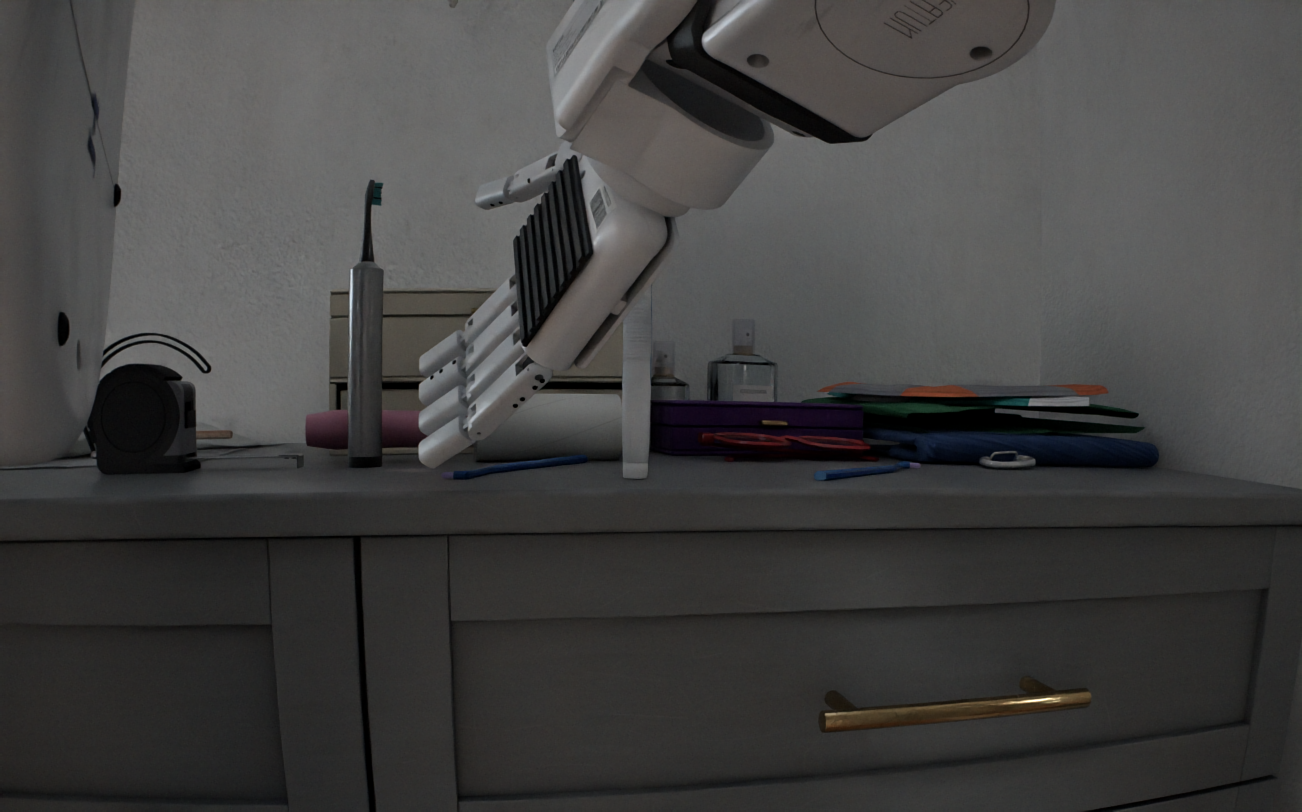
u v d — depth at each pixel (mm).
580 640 520
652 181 359
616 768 536
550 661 519
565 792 531
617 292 396
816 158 979
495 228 925
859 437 794
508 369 441
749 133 387
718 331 986
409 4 869
